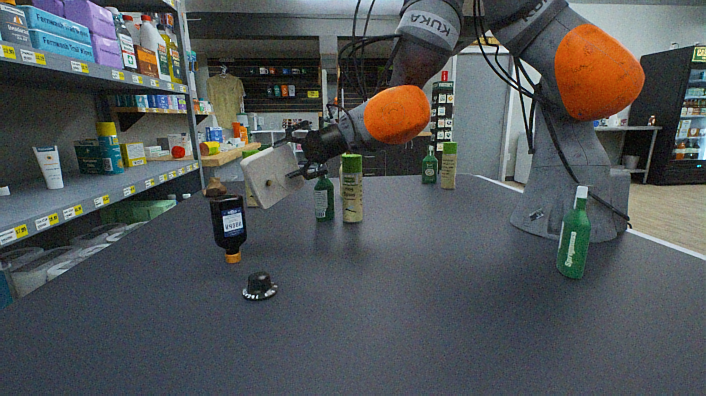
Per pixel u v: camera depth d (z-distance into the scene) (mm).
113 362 402
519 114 5265
